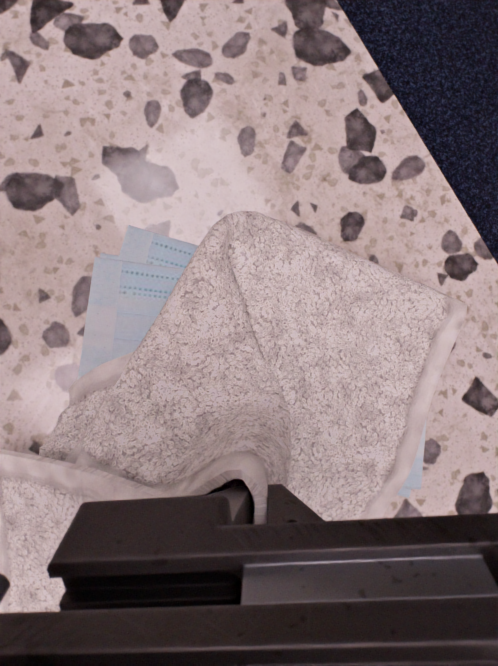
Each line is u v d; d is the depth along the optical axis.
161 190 0.252
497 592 0.073
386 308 0.237
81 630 0.072
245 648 0.067
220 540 0.086
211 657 0.068
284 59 0.269
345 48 0.274
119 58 0.256
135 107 0.255
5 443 0.230
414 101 1.192
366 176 0.268
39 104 0.248
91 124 0.251
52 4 0.254
